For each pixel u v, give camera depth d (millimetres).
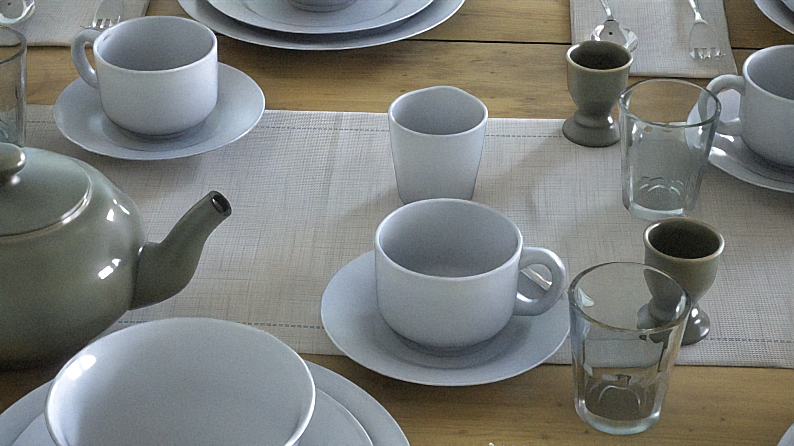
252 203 1207
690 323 1073
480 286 1007
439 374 1017
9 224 994
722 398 1029
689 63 1386
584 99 1259
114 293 1017
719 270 1143
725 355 1063
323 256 1151
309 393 893
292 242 1165
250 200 1210
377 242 1032
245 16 1403
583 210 1204
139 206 1202
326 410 972
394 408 1017
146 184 1227
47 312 989
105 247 1014
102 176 1061
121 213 1039
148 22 1289
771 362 1058
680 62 1387
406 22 1418
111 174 1238
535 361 1022
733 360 1059
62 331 1000
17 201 1010
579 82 1254
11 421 966
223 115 1293
